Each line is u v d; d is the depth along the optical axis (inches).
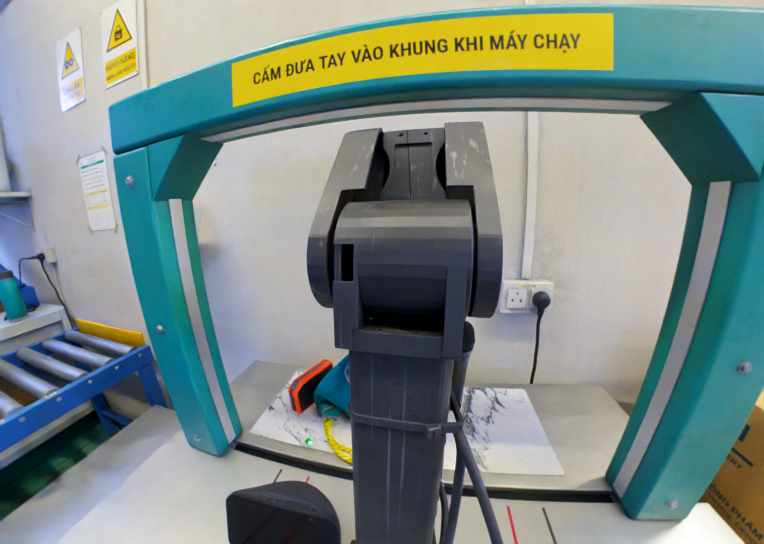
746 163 5.79
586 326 21.99
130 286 34.37
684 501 8.73
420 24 6.93
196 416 14.08
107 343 32.90
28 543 12.82
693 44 5.33
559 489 11.92
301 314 28.16
